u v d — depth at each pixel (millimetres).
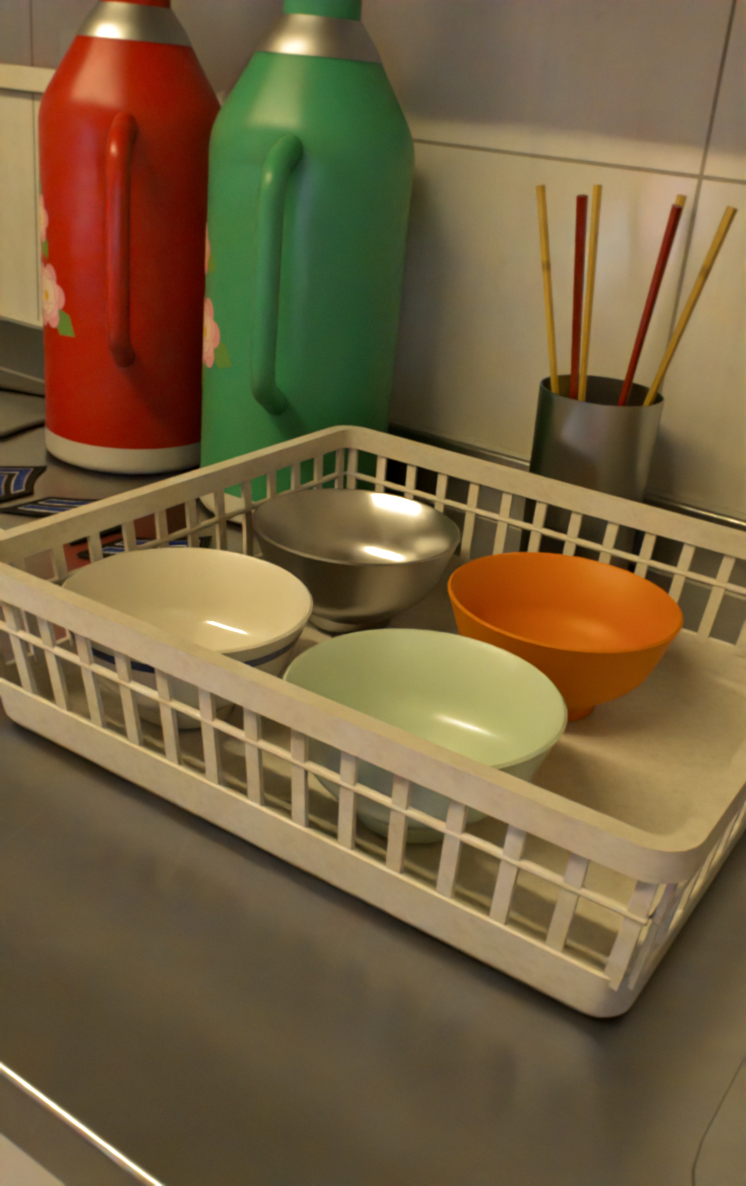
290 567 600
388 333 754
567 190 746
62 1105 341
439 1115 349
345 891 437
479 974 407
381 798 402
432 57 774
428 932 418
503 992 400
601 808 505
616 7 697
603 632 609
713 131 686
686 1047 384
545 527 711
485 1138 343
